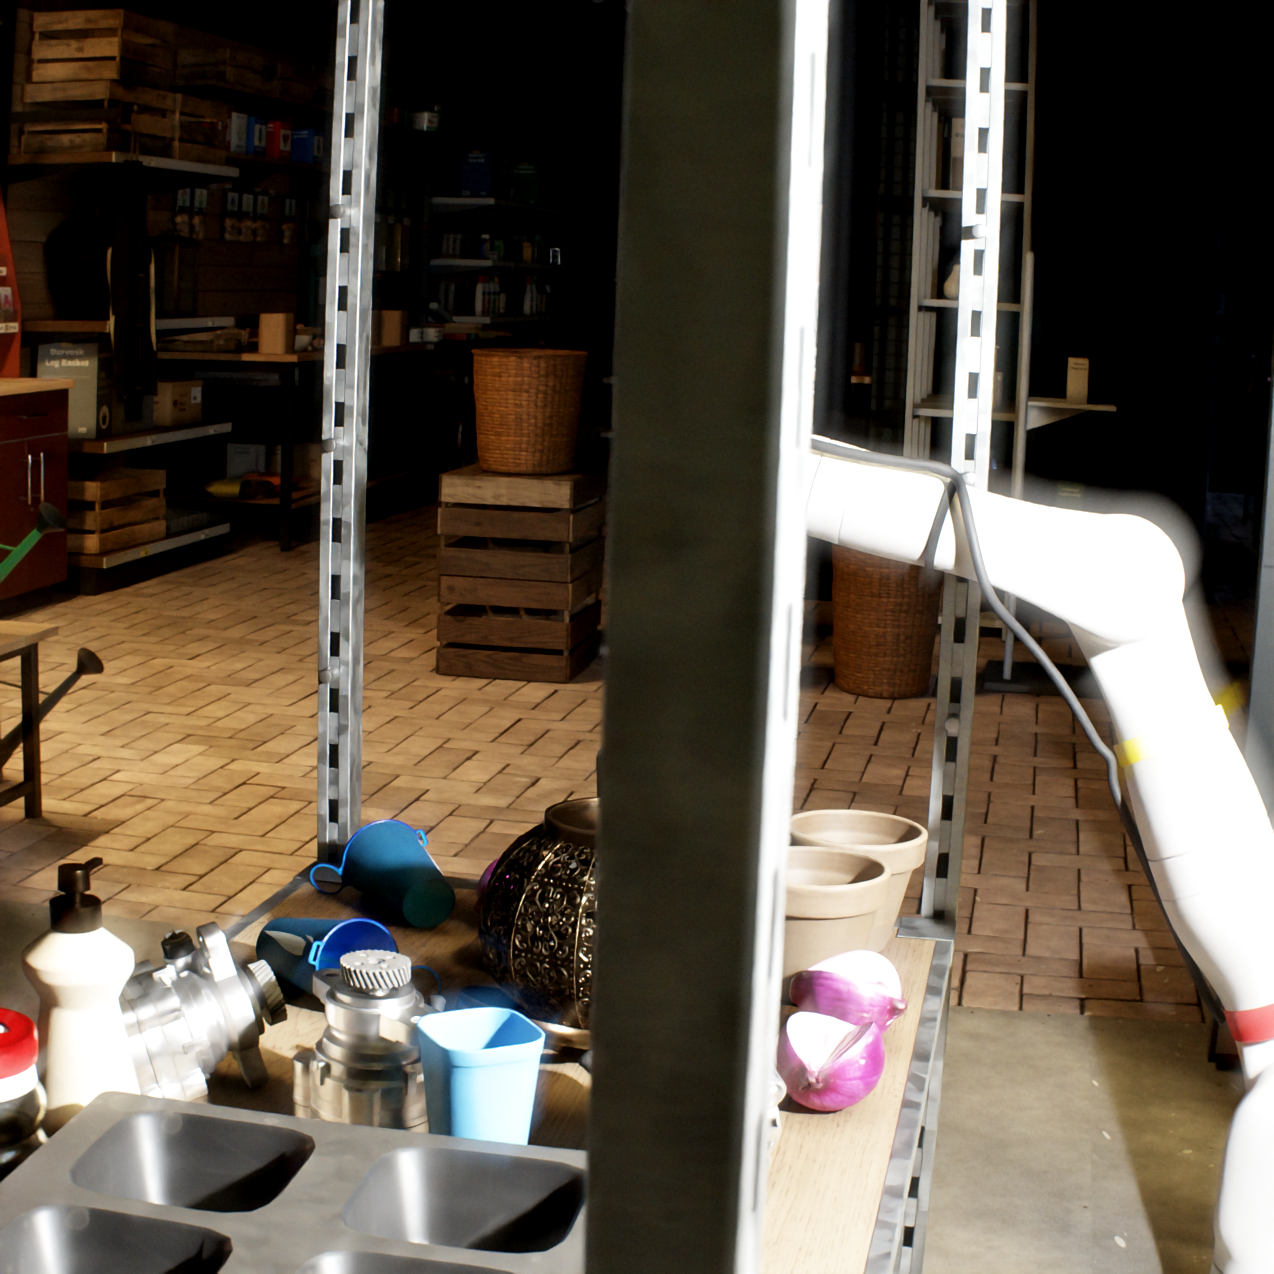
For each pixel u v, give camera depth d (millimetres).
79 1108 1142
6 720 5213
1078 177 13718
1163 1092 2983
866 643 5931
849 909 1448
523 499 5940
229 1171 1093
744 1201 370
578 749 5177
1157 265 13703
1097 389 13348
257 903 3785
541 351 6326
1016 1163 2725
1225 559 9668
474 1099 1112
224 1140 1093
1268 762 2985
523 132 14445
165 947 1267
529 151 14459
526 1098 1129
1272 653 2959
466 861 4135
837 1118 1274
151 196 8478
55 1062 1143
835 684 6104
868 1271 1058
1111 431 13373
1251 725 2982
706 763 357
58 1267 965
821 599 7803
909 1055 1387
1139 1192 2624
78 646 6293
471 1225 1071
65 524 4068
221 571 8013
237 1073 1304
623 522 354
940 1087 1725
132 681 5789
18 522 6699
